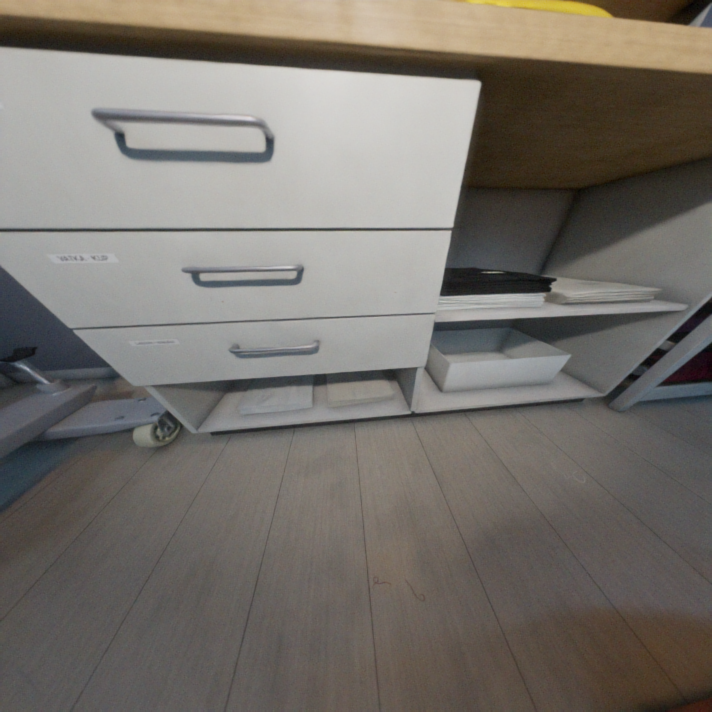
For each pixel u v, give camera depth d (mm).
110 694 280
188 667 298
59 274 303
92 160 238
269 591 364
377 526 448
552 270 843
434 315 420
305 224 299
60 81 203
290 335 411
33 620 338
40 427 524
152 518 466
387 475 549
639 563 391
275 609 345
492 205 717
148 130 229
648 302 542
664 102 289
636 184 584
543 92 268
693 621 330
